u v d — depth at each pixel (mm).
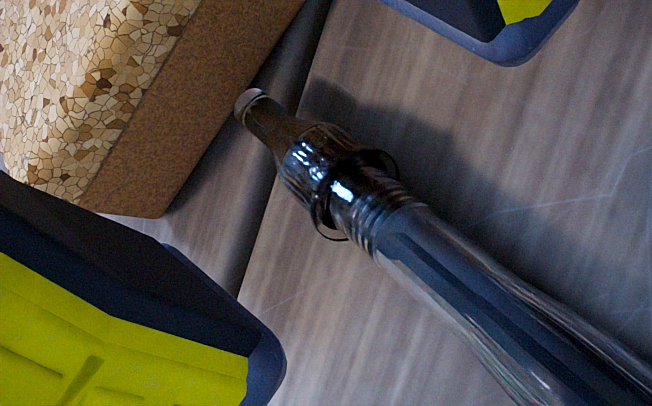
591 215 130
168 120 177
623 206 127
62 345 82
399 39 157
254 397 103
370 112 160
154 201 190
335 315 161
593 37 133
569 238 132
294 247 169
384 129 158
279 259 172
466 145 146
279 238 172
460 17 103
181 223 192
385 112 158
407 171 153
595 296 128
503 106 142
